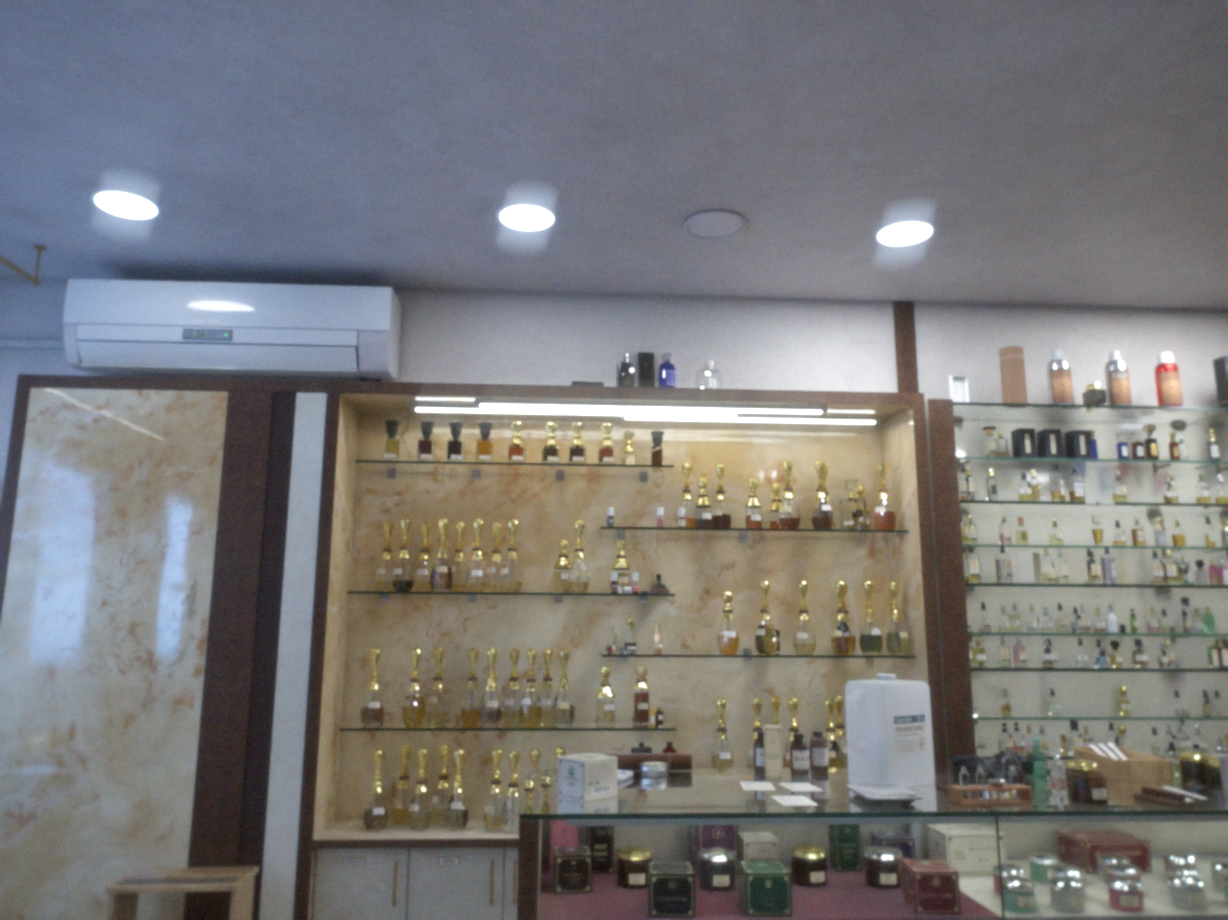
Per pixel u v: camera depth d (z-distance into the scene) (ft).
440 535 10.992
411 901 9.388
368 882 9.397
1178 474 11.720
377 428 11.188
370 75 7.084
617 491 11.221
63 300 11.291
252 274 11.147
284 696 9.556
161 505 9.845
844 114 7.586
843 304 11.897
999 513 11.482
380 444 11.154
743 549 11.180
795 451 11.450
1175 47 6.685
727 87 7.215
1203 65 6.897
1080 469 11.654
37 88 7.283
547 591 10.944
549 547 11.043
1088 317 12.070
